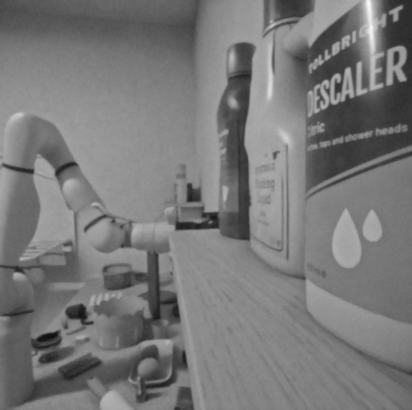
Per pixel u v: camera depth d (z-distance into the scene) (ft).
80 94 5.593
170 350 3.060
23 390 2.402
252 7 2.211
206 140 4.601
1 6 5.163
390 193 0.323
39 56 5.421
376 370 0.334
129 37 5.681
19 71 5.379
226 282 0.663
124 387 2.558
